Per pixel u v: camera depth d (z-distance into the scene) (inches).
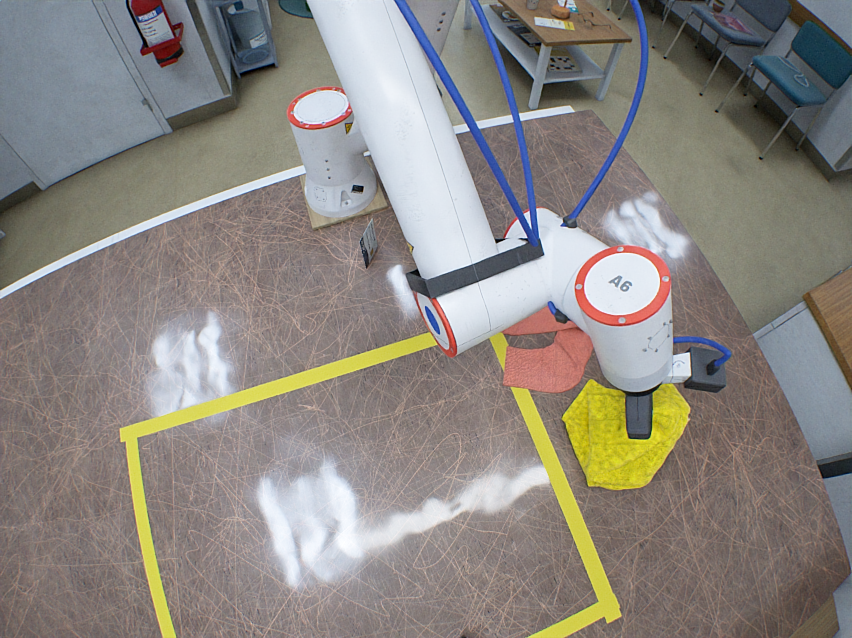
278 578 21.20
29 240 71.14
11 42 45.21
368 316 28.24
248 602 20.49
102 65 61.57
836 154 75.82
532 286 14.63
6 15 39.66
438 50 20.37
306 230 31.25
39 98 59.10
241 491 23.27
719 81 96.10
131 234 31.56
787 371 35.15
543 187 33.27
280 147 79.39
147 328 27.72
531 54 83.59
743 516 22.33
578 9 75.51
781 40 76.94
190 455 24.04
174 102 77.36
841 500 28.08
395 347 27.32
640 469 22.07
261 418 25.22
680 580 20.92
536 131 36.26
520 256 14.15
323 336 27.61
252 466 23.94
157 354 26.88
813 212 76.04
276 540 22.14
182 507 22.64
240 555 21.65
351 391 26.07
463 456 24.46
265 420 25.17
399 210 13.72
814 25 61.76
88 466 23.26
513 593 21.08
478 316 14.18
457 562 21.86
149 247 30.79
